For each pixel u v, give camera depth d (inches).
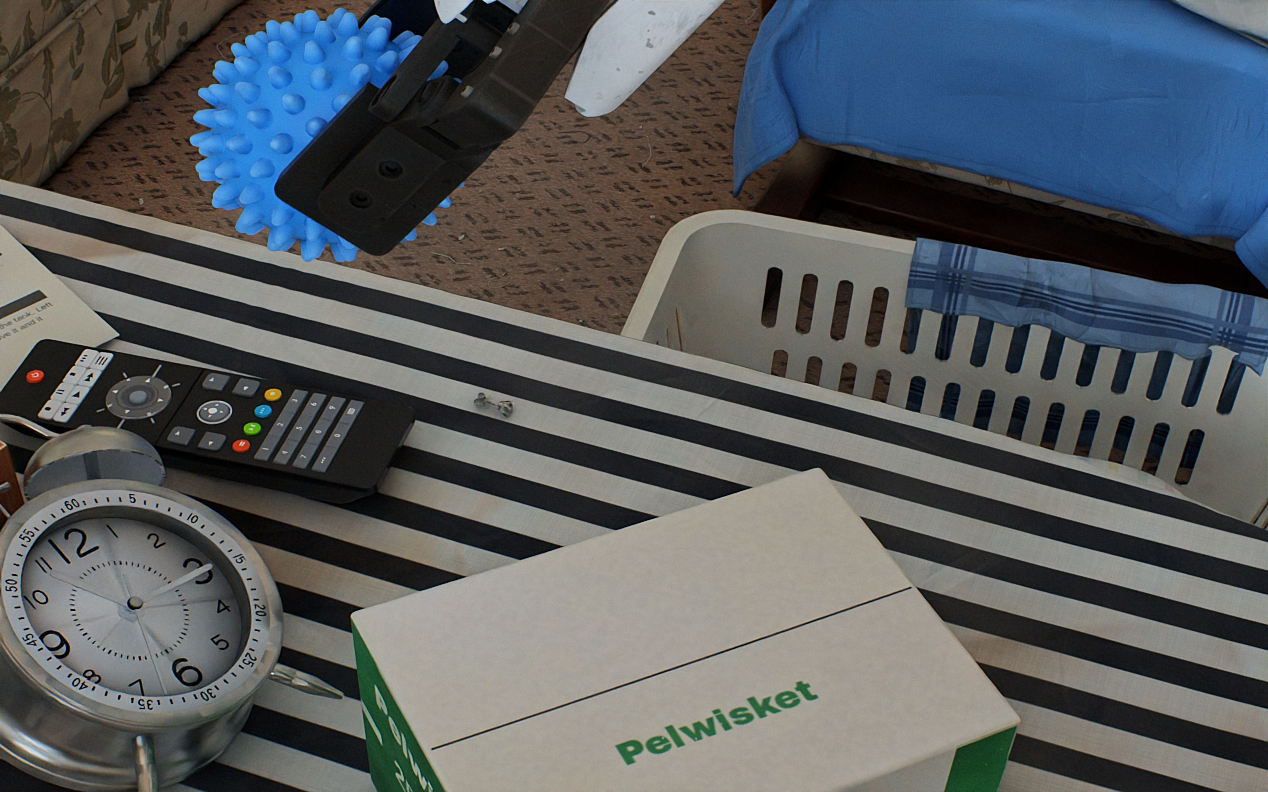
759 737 24.34
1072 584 31.63
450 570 31.39
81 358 33.63
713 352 73.23
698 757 24.10
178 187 85.33
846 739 24.35
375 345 35.05
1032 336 70.13
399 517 32.15
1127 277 68.30
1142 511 32.73
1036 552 32.08
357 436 32.38
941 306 69.91
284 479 31.95
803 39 76.19
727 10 96.30
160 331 35.14
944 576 31.68
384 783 27.45
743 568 26.29
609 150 88.03
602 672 24.99
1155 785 28.87
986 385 71.88
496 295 80.95
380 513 32.19
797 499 27.20
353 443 32.26
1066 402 71.49
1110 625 31.05
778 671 25.08
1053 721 29.68
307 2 95.79
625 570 26.20
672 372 34.77
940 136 76.20
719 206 85.47
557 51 16.65
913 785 24.62
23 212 37.38
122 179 85.63
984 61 73.54
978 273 68.76
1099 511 32.72
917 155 77.08
